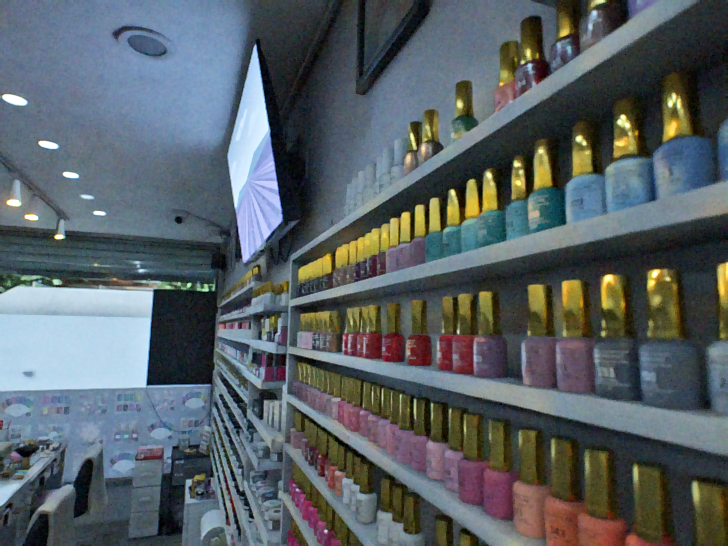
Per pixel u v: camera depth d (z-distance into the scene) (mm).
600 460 303
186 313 4257
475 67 572
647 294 275
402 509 569
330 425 789
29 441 3346
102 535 3659
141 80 1556
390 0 827
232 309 2793
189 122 1866
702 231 264
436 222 526
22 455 2740
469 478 422
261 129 1321
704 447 226
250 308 1674
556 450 339
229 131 1945
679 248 315
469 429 433
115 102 1711
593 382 316
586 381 316
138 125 1902
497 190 429
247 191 1691
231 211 3262
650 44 280
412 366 537
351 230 808
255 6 1191
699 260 302
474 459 427
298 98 1599
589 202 319
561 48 351
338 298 853
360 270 725
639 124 296
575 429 388
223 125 1889
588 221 301
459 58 610
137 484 3645
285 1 1171
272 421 1292
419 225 558
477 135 427
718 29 265
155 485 3702
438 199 529
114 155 2239
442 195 593
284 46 1356
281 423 1226
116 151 2187
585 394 309
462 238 461
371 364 634
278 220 1269
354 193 807
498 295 431
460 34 611
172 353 4177
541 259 372
